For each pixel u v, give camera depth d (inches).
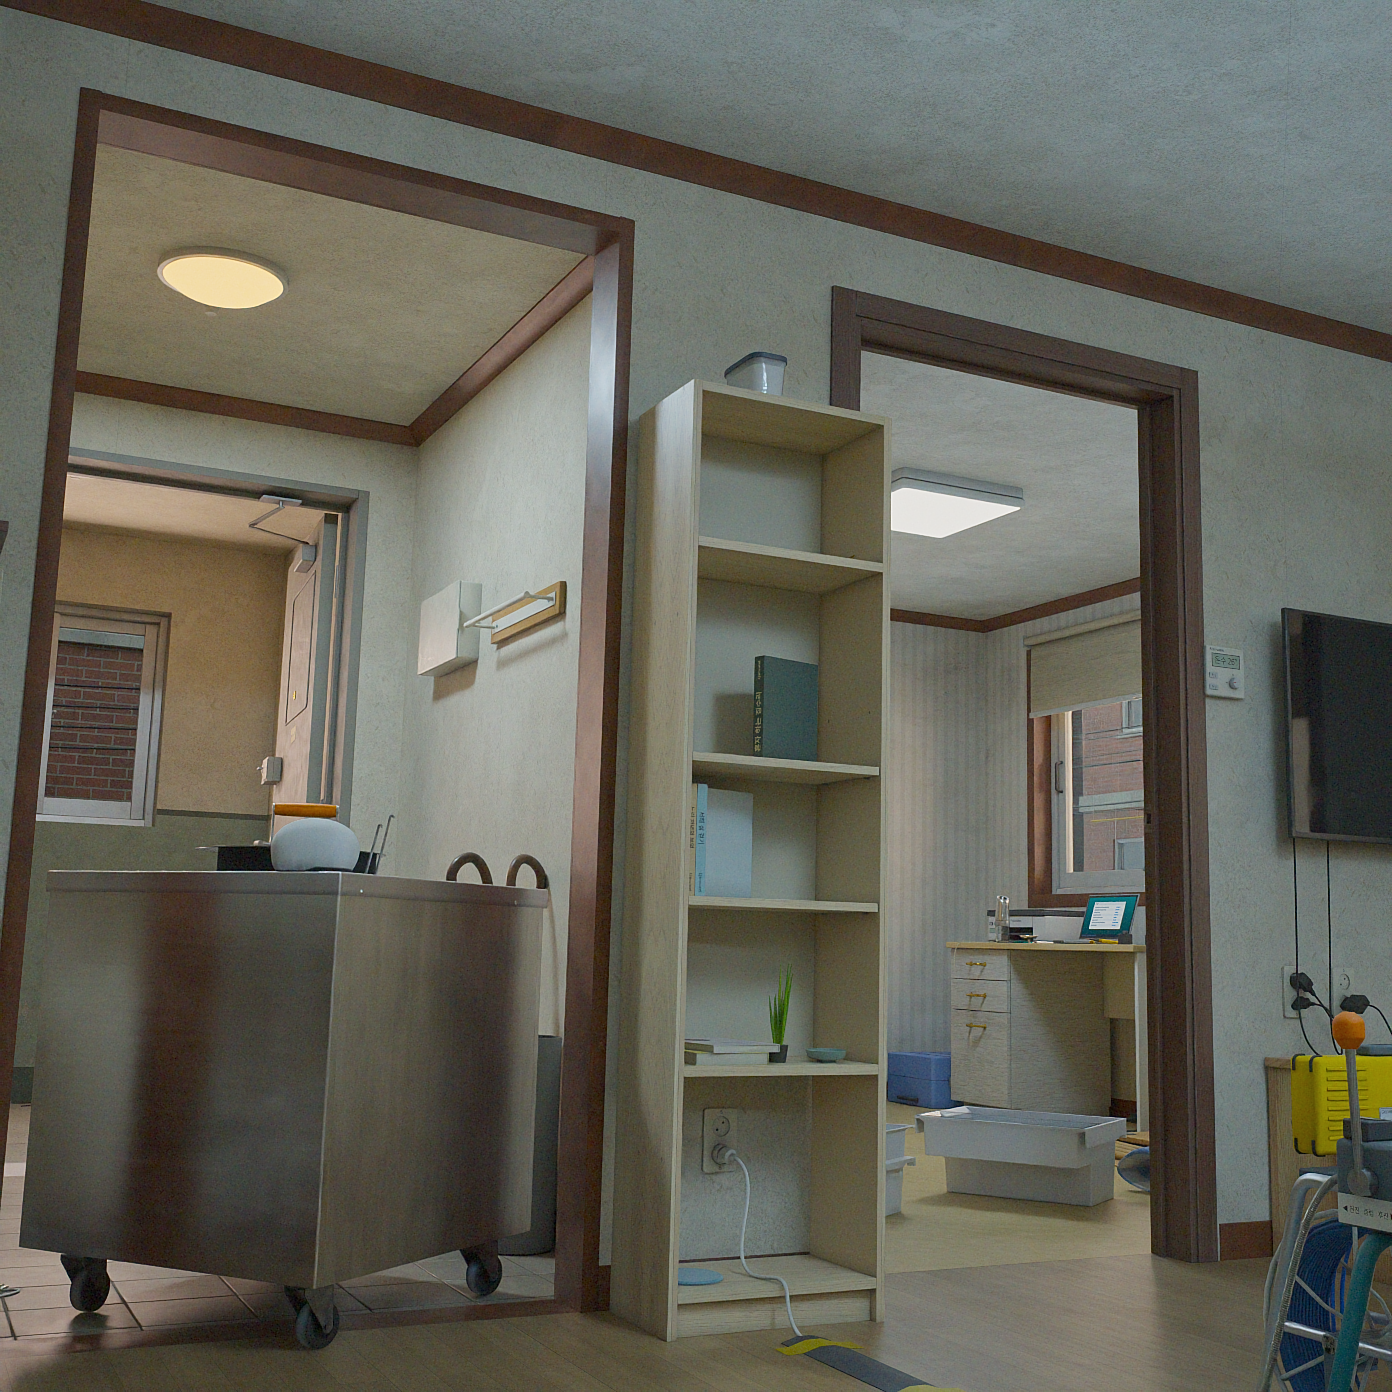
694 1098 123.52
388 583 203.69
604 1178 119.47
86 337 177.76
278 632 275.59
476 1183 117.18
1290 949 152.80
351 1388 95.86
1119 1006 268.49
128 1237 107.64
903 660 308.50
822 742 130.88
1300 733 152.64
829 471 133.96
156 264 157.88
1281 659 157.12
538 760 157.80
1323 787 153.08
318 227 148.71
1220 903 149.64
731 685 128.75
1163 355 155.29
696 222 133.67
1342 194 137.16
